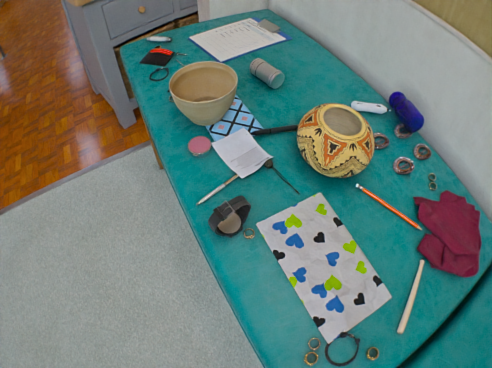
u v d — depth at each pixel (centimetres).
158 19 135.7
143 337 105.6
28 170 153.5
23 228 131.1
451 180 63.0
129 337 105.1
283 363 42.3
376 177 63.1
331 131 53.9
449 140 66.2
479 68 48.5
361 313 46.4
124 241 130.0
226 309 113.7
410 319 45.1
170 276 121.3
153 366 98.8
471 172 62.1
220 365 100.3
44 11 325.7
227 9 113.0
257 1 115.8
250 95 78.3
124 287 117.5
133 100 161.5
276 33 98.4
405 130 71.4
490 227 54.9
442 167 65.4
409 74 70.7
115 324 107.8
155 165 154.7
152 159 157.0
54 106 187.0
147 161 156.3
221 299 116.1
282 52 91.4
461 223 54.0
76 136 168.3
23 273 116.8
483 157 56.7
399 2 61.1
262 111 74.6
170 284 119.3
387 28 69.9
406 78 72.4
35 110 186.1
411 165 64.3
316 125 55.6
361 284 49.5
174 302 114.9
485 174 57.5
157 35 100.2
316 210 58.4
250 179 62.8
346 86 81.8
